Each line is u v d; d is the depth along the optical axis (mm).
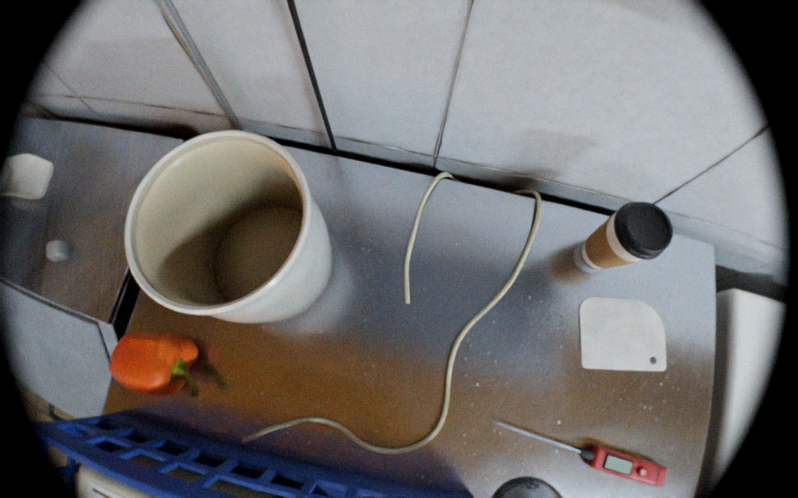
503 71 333
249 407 395
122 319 491
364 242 451
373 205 465
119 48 407
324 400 398
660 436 382
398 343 416
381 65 364
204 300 365
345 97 427
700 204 442
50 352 542
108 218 504
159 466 278
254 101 475
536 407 395
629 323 419
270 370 407
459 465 378
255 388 401
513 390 400
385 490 343
